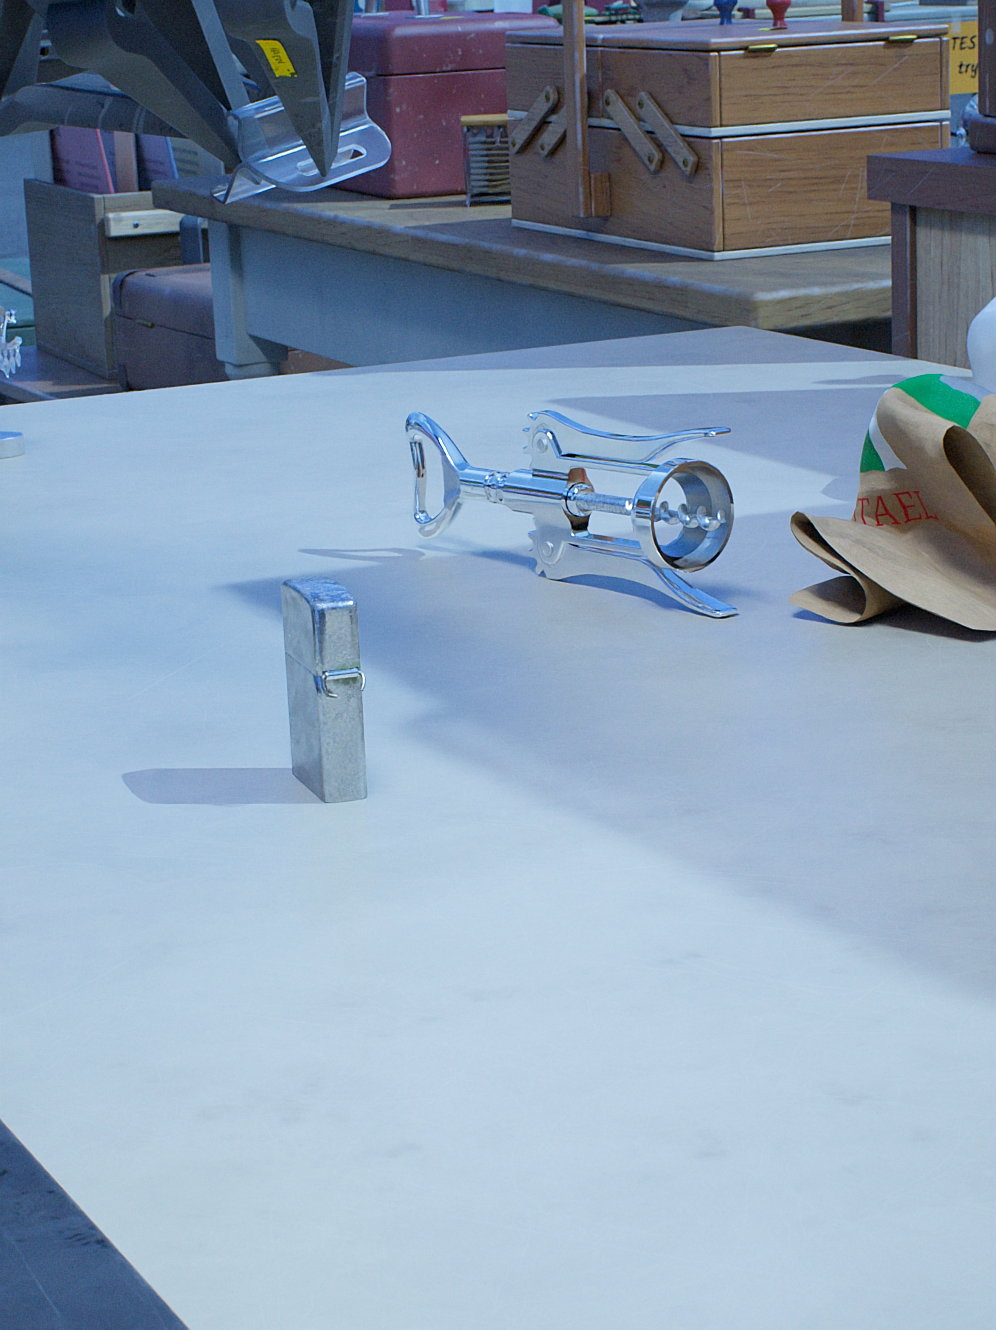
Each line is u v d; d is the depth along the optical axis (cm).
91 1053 64.9
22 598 109.8
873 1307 51.6
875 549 100.6
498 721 90.2
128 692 95.6
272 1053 64.4
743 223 208.5
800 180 209.6
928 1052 62.9
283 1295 53.0
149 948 71.4
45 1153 59.7
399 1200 56.8
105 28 81.2
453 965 69.4
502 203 257.0
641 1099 61.1
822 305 192.7
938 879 74.0
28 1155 52.8
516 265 221.9
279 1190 57.5
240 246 292.0
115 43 81.4
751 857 76.3
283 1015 66.7
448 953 70.2
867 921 71.2
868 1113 59.9
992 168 166.9
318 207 260.5
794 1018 65.2
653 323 215.4
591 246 221.0
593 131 222.2
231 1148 59.5
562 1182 57.3
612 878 75.1
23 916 74.2
